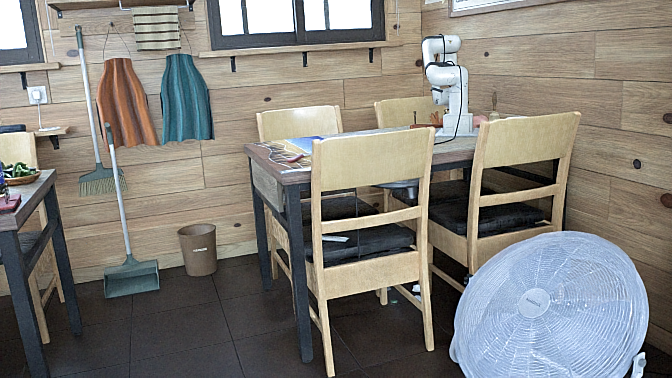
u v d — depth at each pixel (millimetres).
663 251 1812
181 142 2876
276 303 2449
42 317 2160
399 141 1702
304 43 3008
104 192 2749
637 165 1870
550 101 2250
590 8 1968
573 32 2084
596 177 2064
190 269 2804
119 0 2370
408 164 1766
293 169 1818
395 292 2487
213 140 2932
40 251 1764
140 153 2817
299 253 1844
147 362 2011
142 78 2741
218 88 2882
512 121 1824
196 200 2971
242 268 2885
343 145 1646
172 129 2824
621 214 1969
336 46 2980
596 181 2067
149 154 2833
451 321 2188
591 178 2090
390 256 1920
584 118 2081
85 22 2577
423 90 3293
